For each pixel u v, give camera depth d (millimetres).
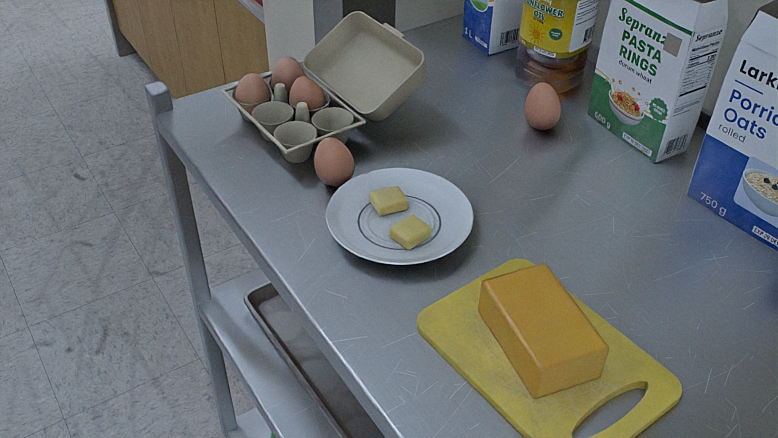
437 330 679
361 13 974
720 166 789
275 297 1180
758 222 778
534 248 775
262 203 822
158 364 1755
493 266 755
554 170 873
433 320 688
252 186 844
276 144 849
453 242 759
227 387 1322
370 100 941
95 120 2492
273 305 1168
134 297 1910
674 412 630
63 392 1694
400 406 630
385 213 796
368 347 676
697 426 620
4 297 1904
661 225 804
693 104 851
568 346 616
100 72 2718
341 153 815
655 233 795
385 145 905
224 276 1969
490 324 675
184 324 1846
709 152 793
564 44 941
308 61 979
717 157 788
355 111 959
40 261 2001
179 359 1767
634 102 878
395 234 762
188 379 1725
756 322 705
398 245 766
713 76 971
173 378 1726
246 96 905
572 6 909
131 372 1737
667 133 858
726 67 950
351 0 1164
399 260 738
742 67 726
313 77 1019
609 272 751
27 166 2304
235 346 1109
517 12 1045
